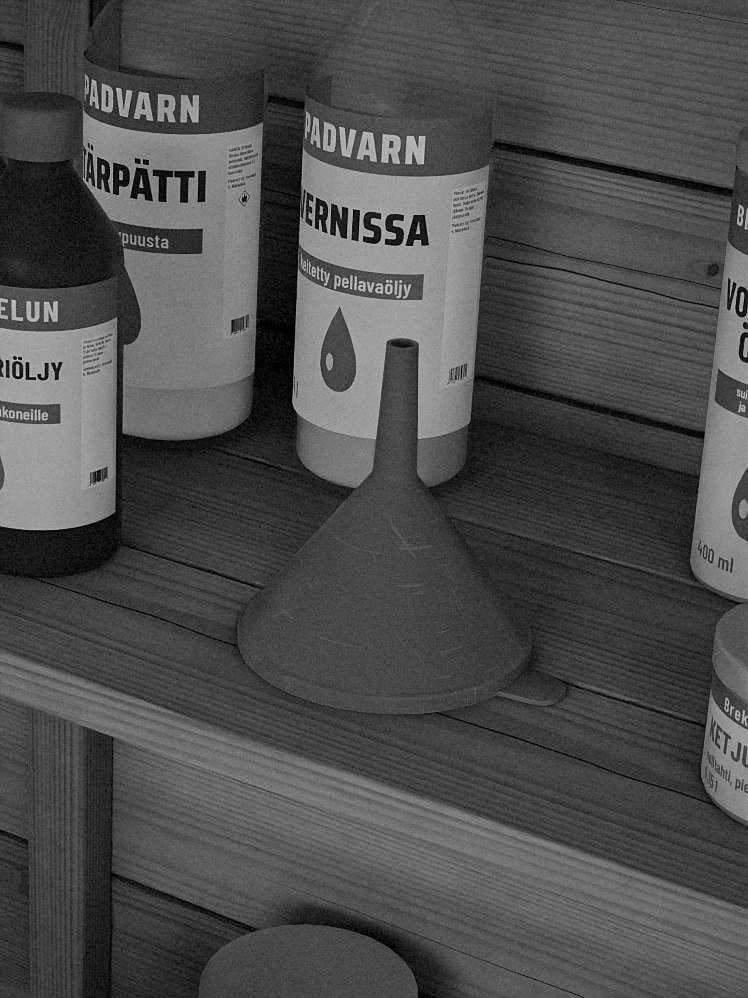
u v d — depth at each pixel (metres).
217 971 1.254
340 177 1.016
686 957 1.214
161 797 1.364
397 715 0.893
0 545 0.975
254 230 1.090
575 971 1.253
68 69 1.195
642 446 1.132
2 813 1.436
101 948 1.414
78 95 1.197
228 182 1.066
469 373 1.065
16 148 0.926
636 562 1.028
